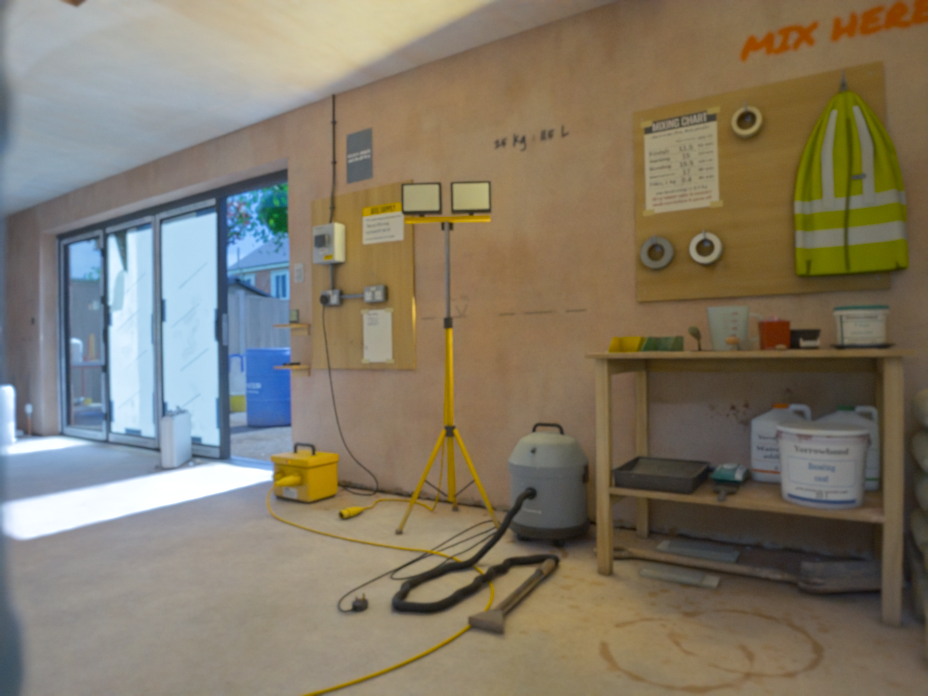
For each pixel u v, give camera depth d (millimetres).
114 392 5447
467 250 3090
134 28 2769
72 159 4606
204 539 2581
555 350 2828
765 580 2022
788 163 2263
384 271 3372
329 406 3647
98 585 2049
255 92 3527
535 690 1393
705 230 2436
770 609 1792
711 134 2415
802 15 2237
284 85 3446
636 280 2614
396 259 3323
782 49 2279
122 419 5374
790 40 2263
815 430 1764
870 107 2110
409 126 3286
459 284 3119
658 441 2570
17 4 2516
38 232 5904
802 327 2263
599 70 2689
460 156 3106
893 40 2078
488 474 3037
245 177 4248
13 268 6263
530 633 1685
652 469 2262
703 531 2471
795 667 1454
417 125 3256
